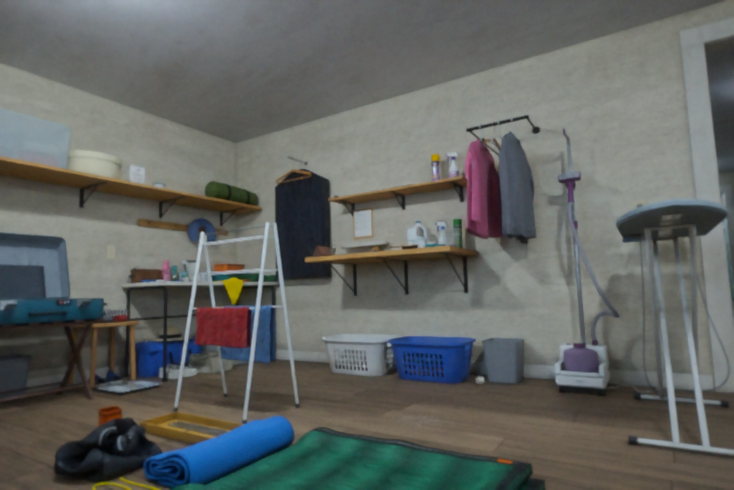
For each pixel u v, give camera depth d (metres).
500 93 3.307
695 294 1.917
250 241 4.606
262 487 1.333
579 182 2.981
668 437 1.799
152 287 3.443
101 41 2.850
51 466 1.681
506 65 3.297
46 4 2.480
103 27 2.704
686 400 2.284
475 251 3.283
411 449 1.525
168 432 1.970
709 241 2.576
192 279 3.656
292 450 1.631
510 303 3.169
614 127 2.891
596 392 2.588
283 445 1.769
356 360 3.321
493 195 3.095
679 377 2.614
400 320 3.625
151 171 3.961
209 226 4.316
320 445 1.666
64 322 2.743
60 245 3.225
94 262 3.494
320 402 2.543
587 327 2.899
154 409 2.495
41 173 3.010
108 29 2.726
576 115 3.018
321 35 2.855
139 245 3.815
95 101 3.594
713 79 3.639
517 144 2.869
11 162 2.755
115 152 3.700
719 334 2.525
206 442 1.679
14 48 2.900
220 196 4.140
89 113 3.547
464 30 2.847
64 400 2.786
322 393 2.770
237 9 2.572
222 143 4.663
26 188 3.145
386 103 3.833
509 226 2.588
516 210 2.740
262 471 1.452
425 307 3.515
